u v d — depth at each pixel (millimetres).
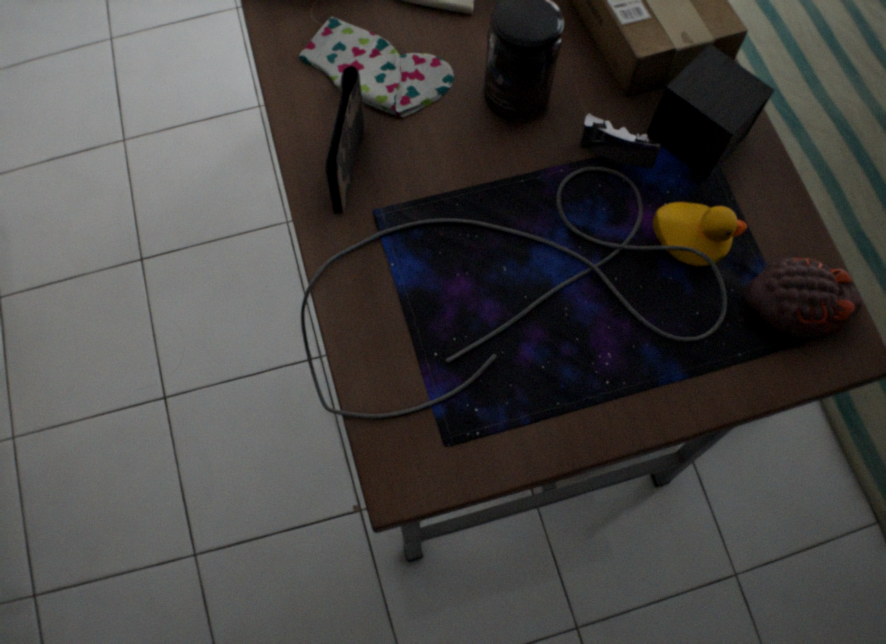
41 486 1499
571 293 861
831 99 1876
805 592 1466
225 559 1463
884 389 1611
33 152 1769
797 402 826
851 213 1761
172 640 1407
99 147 1777
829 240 896
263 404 1572
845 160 1813
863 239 1738
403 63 959
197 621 1421
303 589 1449
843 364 842
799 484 1541
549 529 1500
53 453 1523
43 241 1688
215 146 1783
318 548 1476
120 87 1838
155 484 1509
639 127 943
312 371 866
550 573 1471
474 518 1324
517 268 870
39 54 1872
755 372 836
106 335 1614
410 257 872
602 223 893
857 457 1555
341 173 840
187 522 1485
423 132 931
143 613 1422
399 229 881
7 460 1514
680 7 922
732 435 1574
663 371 833
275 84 952
